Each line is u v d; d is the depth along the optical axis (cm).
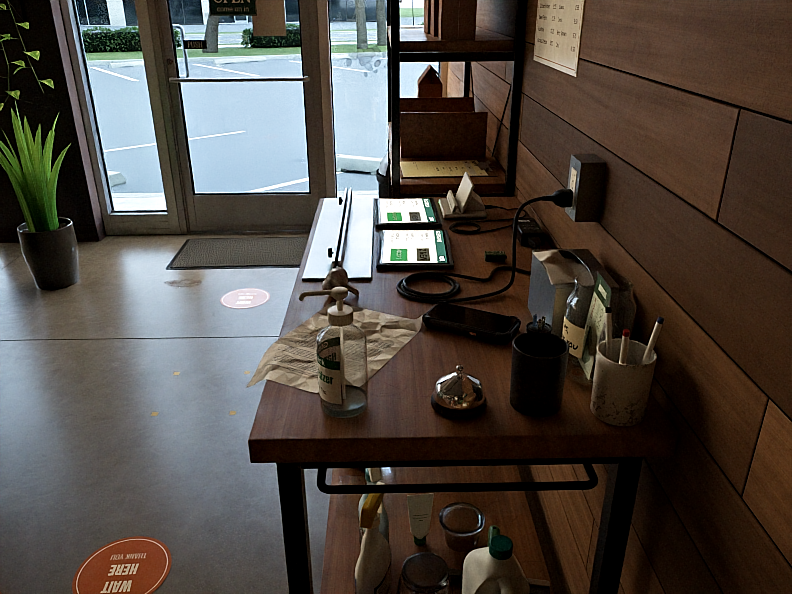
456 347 114.1
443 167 224.4
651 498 101.6
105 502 208.6
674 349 92.8
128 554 188.8
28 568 184.5
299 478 97.1
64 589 177.9
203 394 265.1
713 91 80.9
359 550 157.2
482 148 239.6
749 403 73.9
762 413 71.4
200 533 196.2
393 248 155.8
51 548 191.2
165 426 245.5
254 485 215.4
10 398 263.3
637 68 104.9
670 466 94.6
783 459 67.7
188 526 198.9
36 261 351.4
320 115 415.0
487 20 251.3
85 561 186.5
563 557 152.8
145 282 370.3
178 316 330.4
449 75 393.7
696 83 85.3
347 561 154.1
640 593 106.5
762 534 71.7
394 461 96.1
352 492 89.3
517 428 92.6
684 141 88.8
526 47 184.6
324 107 412.5
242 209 442.7
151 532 196.7
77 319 328.0
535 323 109.9
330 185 433.3
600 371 91.9
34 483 217.0
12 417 251.3
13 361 290.3
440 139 238.0
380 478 143.3
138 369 283.4
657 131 97.5
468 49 189.8
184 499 209.6
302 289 137.2
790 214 66.0
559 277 109.9
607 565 105.5
